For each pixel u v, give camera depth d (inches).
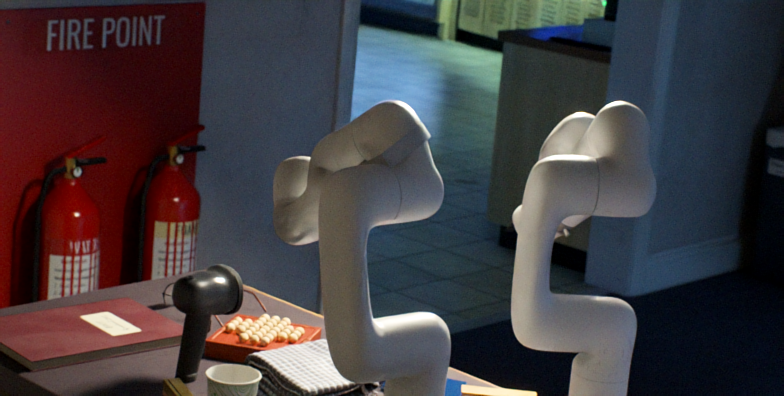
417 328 85.16
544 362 222.67
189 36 180.72
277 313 120.09
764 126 273.69
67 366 106.31
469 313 240.36
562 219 89.63
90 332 110.60
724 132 265.31
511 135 271.68
